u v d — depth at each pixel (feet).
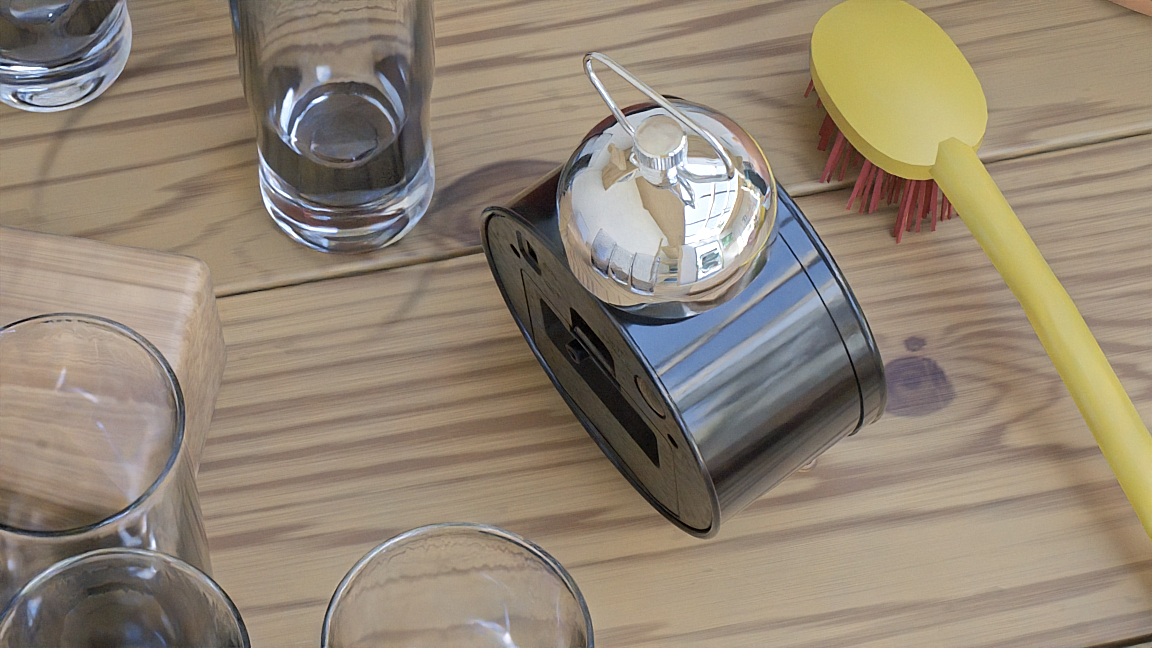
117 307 2.414
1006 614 2.399
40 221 2.704
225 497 2.521
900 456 2.496
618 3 2.808
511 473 2.515
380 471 2.525
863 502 2.472
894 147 2.531
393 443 2.541
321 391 2.577
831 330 2.259
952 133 2.531
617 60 2.768
